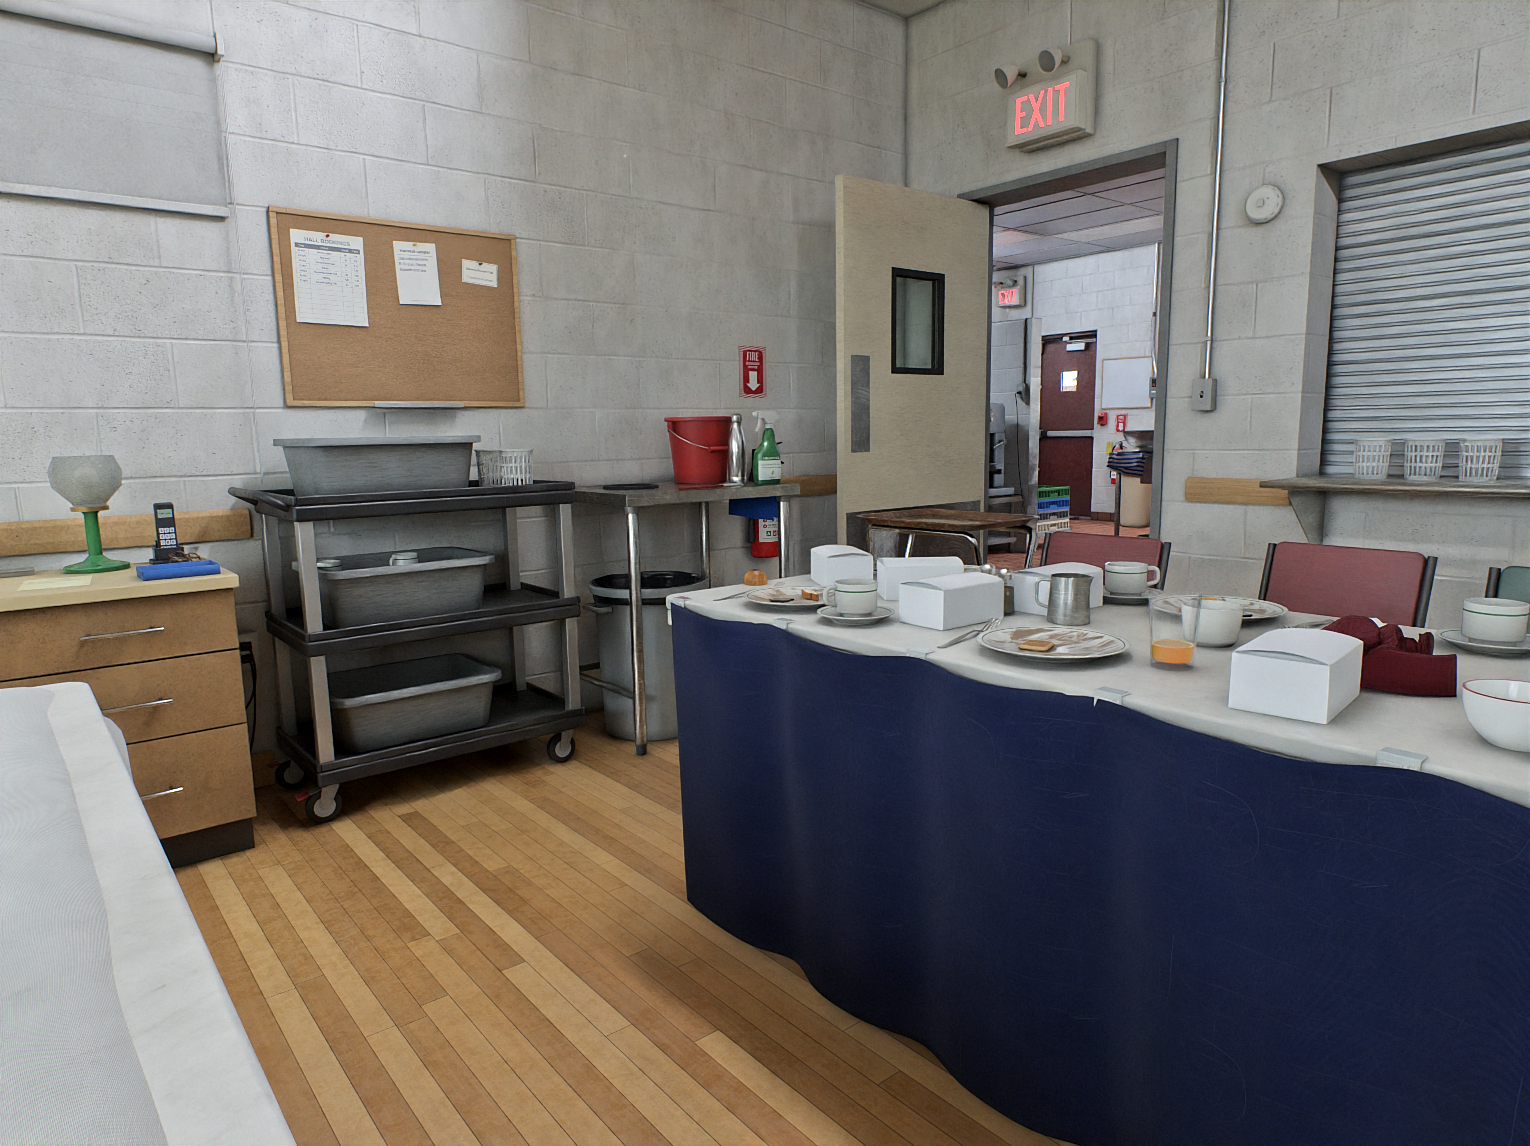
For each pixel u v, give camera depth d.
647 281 3.744
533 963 1.994
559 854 2.510
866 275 3.919
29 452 2.591
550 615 3.068
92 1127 0.486
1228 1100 1.179
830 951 1.762
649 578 3.700
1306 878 1.078
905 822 1.582
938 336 4.244
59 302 2.597
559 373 3.550
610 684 3.394
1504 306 3.038
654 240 3.744
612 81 3.558
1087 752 1.285
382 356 3.134
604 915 2.188
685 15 3.724
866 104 4.368
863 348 3.953
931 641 1.592
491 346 3.363
